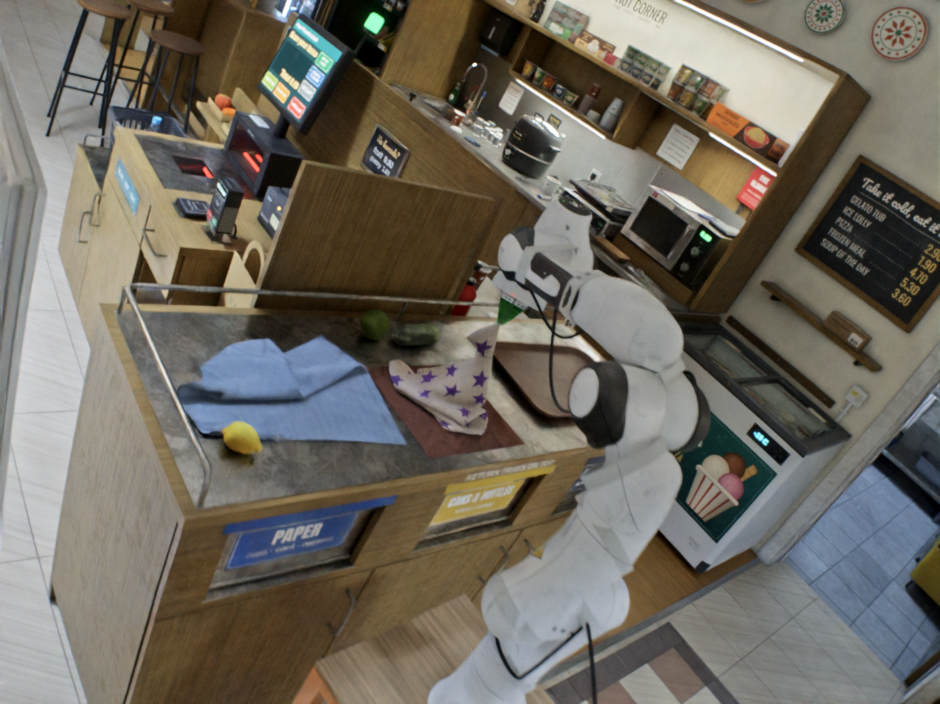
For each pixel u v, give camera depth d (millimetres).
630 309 1004
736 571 3462
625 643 2693
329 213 1565
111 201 2364
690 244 3481
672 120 4043
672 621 2927
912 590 4168
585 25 4488
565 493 1864
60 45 5389
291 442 1291
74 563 1564
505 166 4328
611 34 4341
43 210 354
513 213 4177
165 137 2445
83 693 1645
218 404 1280
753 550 3702
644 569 3150
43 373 2478
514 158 4289
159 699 1364
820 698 2900
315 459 1282
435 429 1531
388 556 1514
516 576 984
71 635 1627
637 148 4222
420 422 1528
